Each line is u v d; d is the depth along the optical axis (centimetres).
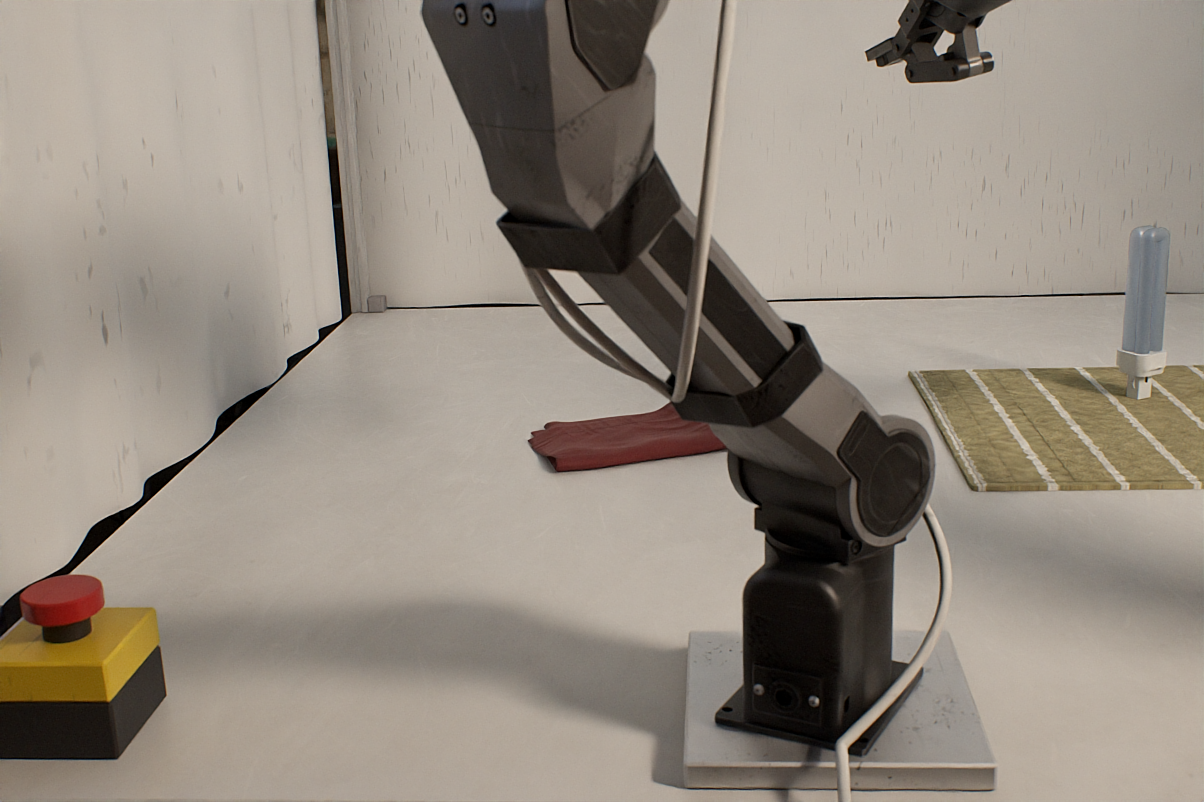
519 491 109.2
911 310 163.4
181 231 119.2
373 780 69.8
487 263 173.8
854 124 165.3
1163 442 113.7
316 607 89.8
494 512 105.0
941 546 69.8
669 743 72.2
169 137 117.0
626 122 53.6
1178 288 167.3
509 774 69.9
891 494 67.5
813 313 163.7
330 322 166.9
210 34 129.5
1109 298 165.7
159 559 98.5
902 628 84.0
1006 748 70.6
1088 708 74.1
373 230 172.8
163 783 70.2
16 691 71.8
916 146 165.4
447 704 77.0
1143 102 162.5
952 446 114.6
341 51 163.9
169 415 117.8
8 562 92.9
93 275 103.7
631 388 136.0
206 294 128.9
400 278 173.8
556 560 95.8
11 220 91.5
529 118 53.4
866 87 164.1
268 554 98.7
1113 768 68.5
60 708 71.9
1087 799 66.0
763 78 164.1
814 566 67.9
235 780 70.3
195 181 126.5
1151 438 114.8
